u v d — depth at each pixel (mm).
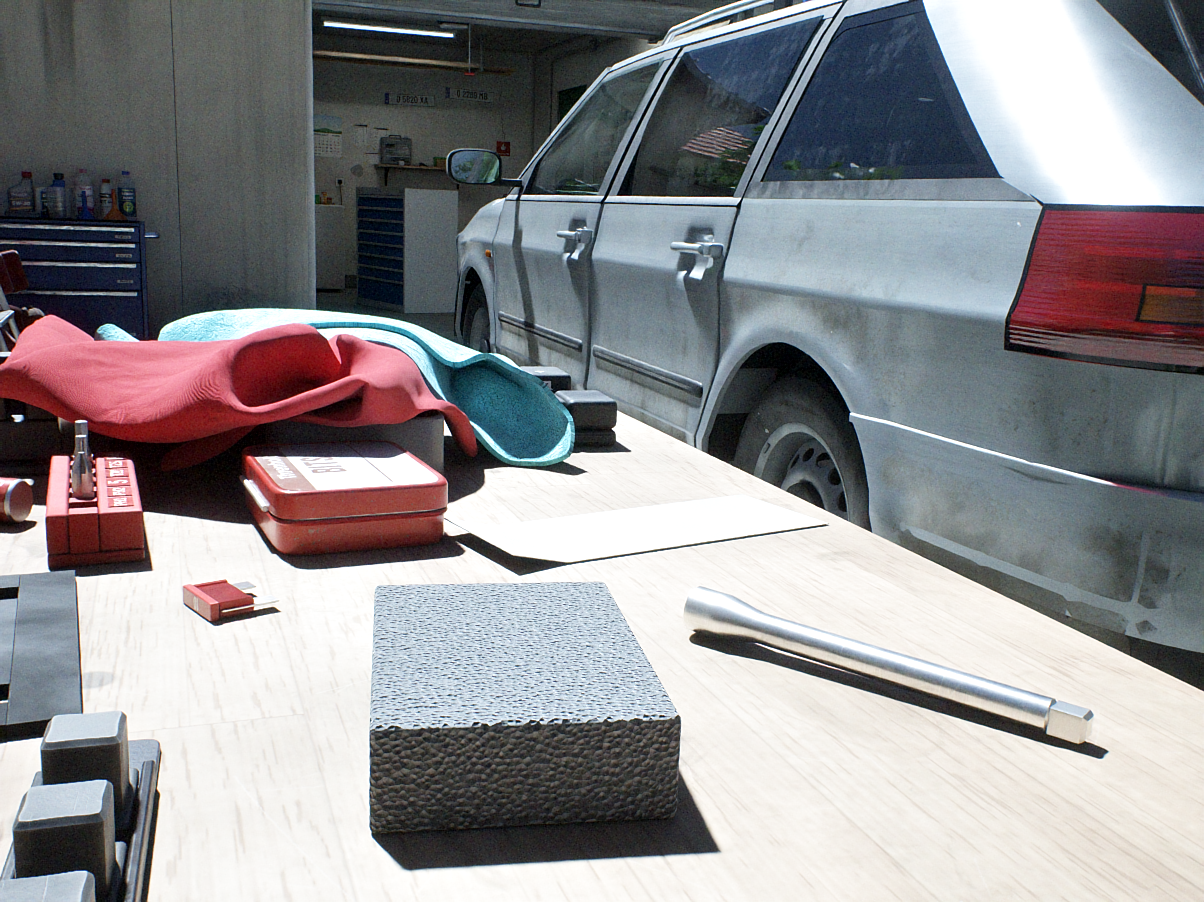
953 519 1930
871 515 2102
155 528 393
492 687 224
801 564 381
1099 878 205
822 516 443
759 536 412
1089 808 229
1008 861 209
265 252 6474
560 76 11945
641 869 202
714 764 241
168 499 431
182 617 312
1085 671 299
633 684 228
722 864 204
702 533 410
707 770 238
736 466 2687
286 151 6404
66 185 6087
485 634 251
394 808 208
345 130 12215
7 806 215
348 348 488
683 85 3378
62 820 175
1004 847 214
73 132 6049
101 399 430
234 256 6425
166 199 6255
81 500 362
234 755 237
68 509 355
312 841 206
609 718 212
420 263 10039
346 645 297
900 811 225
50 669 268
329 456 415
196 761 234
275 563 361
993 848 213
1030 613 342
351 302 10884
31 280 5645
